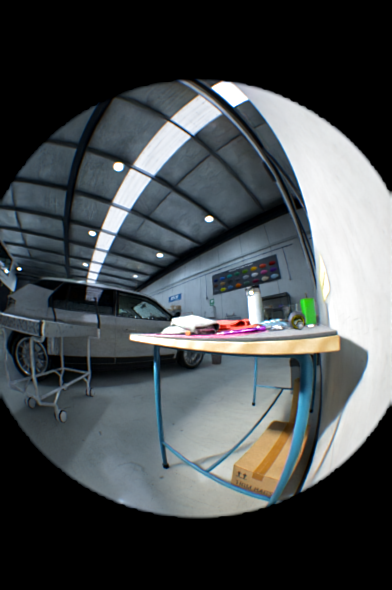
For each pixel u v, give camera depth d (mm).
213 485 283
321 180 115
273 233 4626
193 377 2135
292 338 153
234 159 2829
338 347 108
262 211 4699
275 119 87
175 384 1806
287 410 866
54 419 474
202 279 6988
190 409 1120
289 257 4145
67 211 3216
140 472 334
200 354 2885
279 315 4192
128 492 176
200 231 6156
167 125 1791
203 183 3710
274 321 537
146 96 807
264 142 626
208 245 6904
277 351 162
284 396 1135
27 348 877
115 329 1813
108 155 2196
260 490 182
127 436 626
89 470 219
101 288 1876
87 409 812
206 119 1678
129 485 223
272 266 4551
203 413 1043
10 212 1790
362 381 92
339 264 204
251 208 4747
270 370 2136
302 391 183
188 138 2247
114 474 265
